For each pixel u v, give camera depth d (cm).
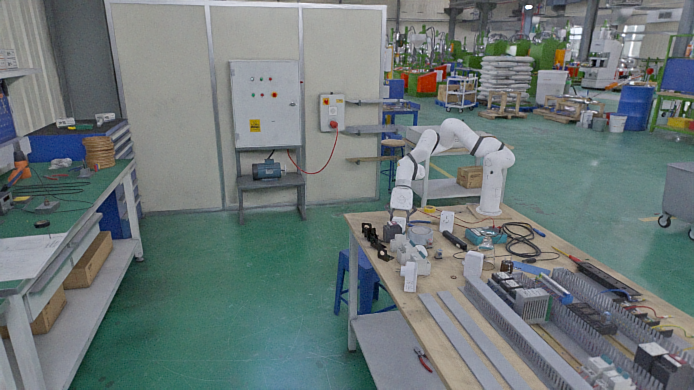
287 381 225.9
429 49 3563.1
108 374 229.7
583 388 103.8
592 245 383.2
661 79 836.4
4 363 150.4
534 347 117.8
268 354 245.5
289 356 244.0
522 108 1134.1
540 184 550.9
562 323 133.3
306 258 355.7
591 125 928.9
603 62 1730.0
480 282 149.8
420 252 166.1
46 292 184.0
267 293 305.4
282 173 450.2
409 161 207.7
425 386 193.3
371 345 219.4
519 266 172.5
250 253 363.4
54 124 360.9
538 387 111.7
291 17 409.6
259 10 401.7
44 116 357.2
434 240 195.2
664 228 420.4
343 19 420.3
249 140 411.1
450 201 488.3
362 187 481.3
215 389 220.3
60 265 191.2
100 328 266.6
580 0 2934.2
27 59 338.4
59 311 246.4
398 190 205.3
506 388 111.2
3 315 168.4
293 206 469.3
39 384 173.1
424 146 220.7
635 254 367.3
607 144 779.1
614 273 168.1
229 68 412.1
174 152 425.8
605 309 143.1
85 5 381.2
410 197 204.3
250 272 333.2
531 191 524.1
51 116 373.9
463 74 1648.7
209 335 261.0
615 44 1703.1
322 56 427.1
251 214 446.4
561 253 184.0
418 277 164.0
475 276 153.7
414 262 155.5
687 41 1705.5
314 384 224.1
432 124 961.3
